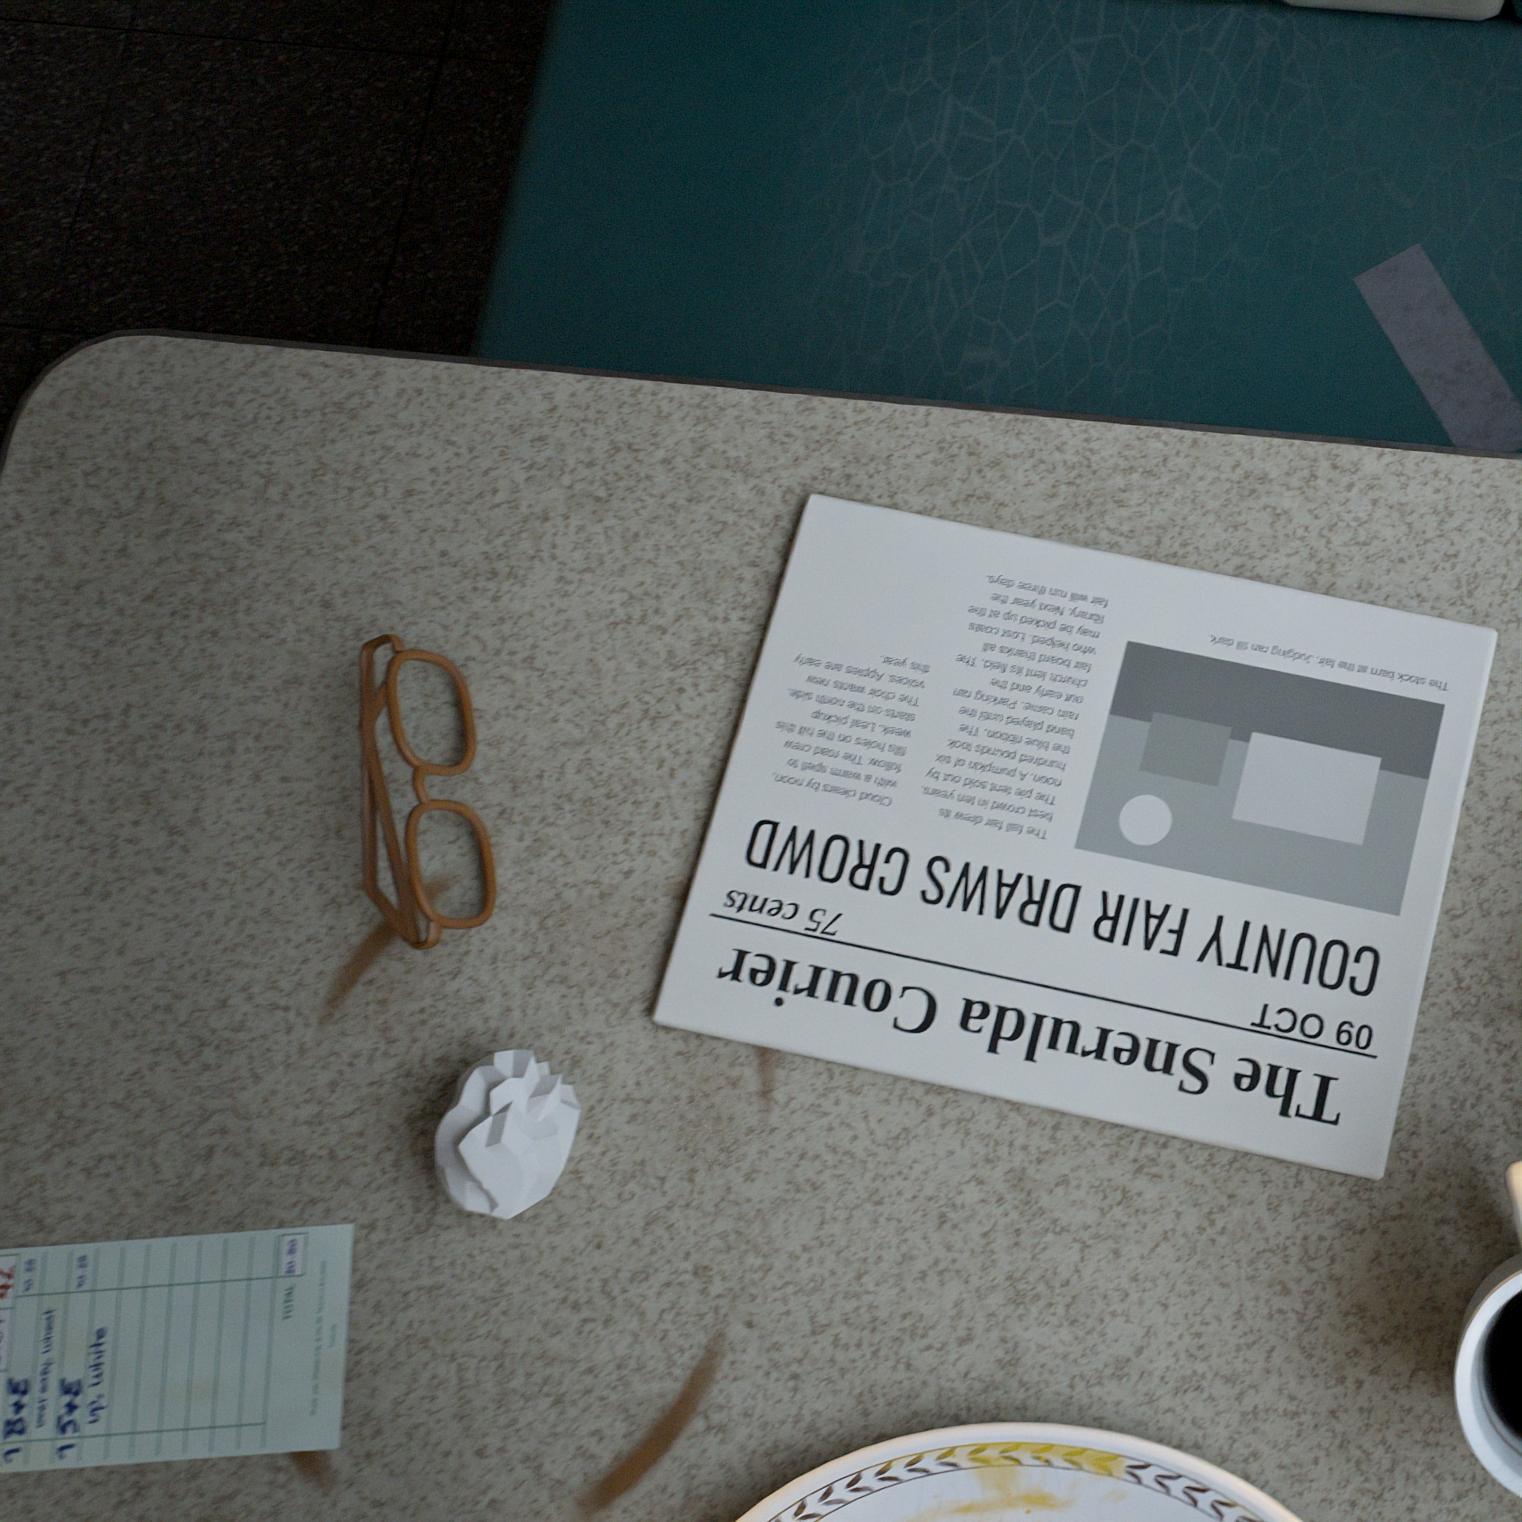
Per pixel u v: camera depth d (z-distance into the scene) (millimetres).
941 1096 739
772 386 807
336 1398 716
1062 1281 723
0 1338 724
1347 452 795
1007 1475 690
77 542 796
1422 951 741
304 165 1666
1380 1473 705
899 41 1168
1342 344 1118
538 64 1179
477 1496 709
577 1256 728
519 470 800
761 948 746
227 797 771
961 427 801
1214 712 764
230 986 753
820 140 1153
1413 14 1149
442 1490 710
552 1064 744
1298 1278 721
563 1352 720
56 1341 724
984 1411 713
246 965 755
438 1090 743
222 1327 724
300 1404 716
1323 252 1131
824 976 743
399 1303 725
